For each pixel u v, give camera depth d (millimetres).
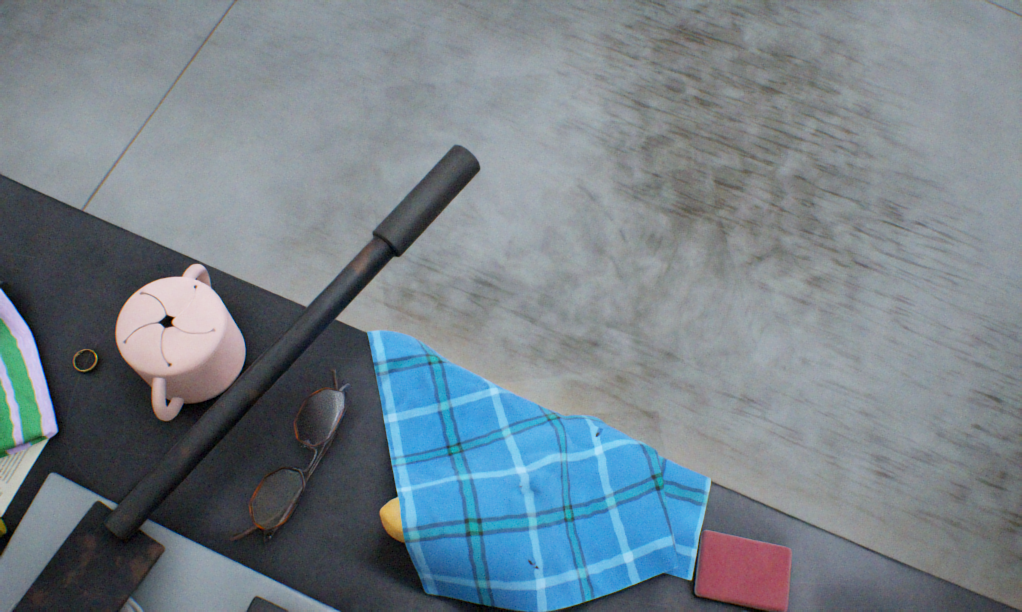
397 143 1881
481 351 1699
